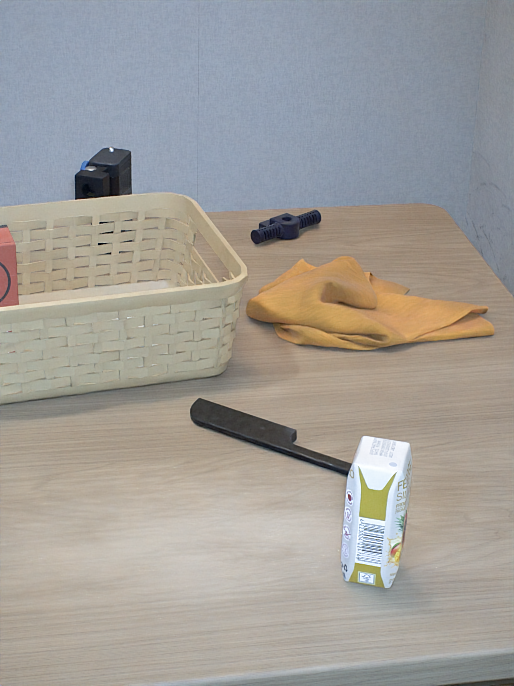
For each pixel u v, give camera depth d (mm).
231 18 2119
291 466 1188
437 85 2222
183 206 1440
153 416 1254
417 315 1423
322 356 1361
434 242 1608
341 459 1200
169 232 1455
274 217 1608
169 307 1259
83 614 1010
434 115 2243
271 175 2240
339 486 1164
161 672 958
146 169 2200
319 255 1568
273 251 1574
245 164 2225
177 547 1084
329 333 1382
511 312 1455
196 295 1255
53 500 1135
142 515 1120
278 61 2160
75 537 1092
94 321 1239
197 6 2102
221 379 1316
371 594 1039
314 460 1187
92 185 1504
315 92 2192
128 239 1449
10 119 2129
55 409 1260
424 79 2214
